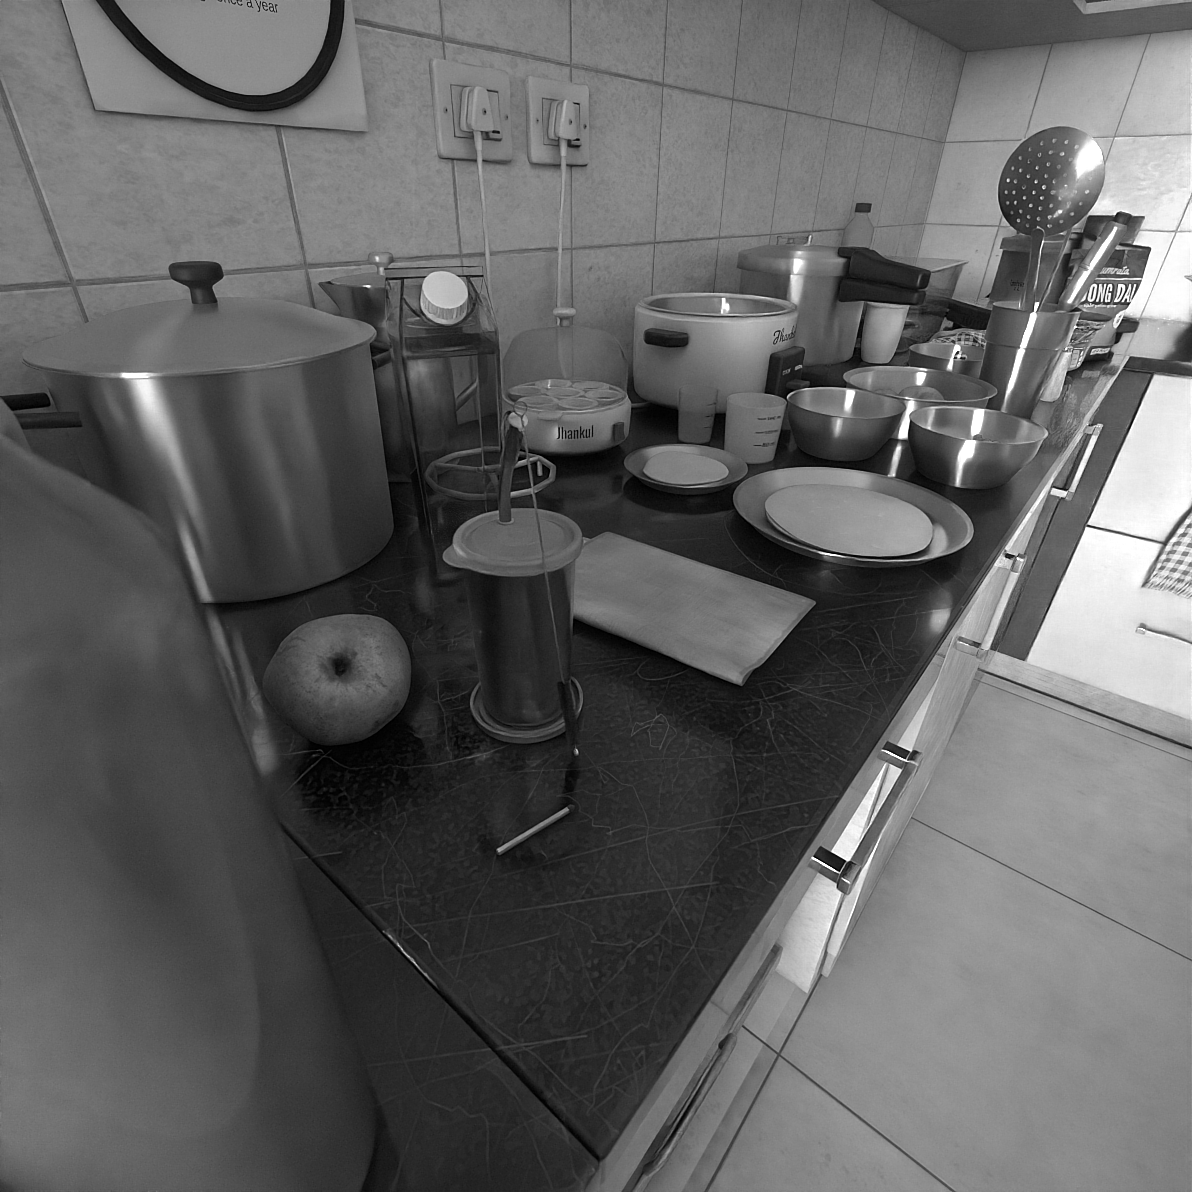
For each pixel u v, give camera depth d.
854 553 0.557
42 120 0.477
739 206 1.192
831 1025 1.044
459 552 0.320
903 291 0.945
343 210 0.661
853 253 0.992
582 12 0.796
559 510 0.644
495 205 0.796
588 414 0.729
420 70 0.672
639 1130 0.335
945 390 0.930
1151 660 1.514
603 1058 0.236
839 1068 0.992
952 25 1.479
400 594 0.507
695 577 0.528
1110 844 1.342
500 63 0.737
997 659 1.787
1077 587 1.552
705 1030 0.381
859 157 1.491
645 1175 0.799
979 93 1.765
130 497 0.447
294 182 0.618
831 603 0.502
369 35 0.624
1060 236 1.428
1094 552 1.502
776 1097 0.960
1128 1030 1.042
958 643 0.735
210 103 0.544
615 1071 0.233
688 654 0.426
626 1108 0.223
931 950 1.149
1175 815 1.407
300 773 0.350
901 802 0.961
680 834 0.319
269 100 0.572
